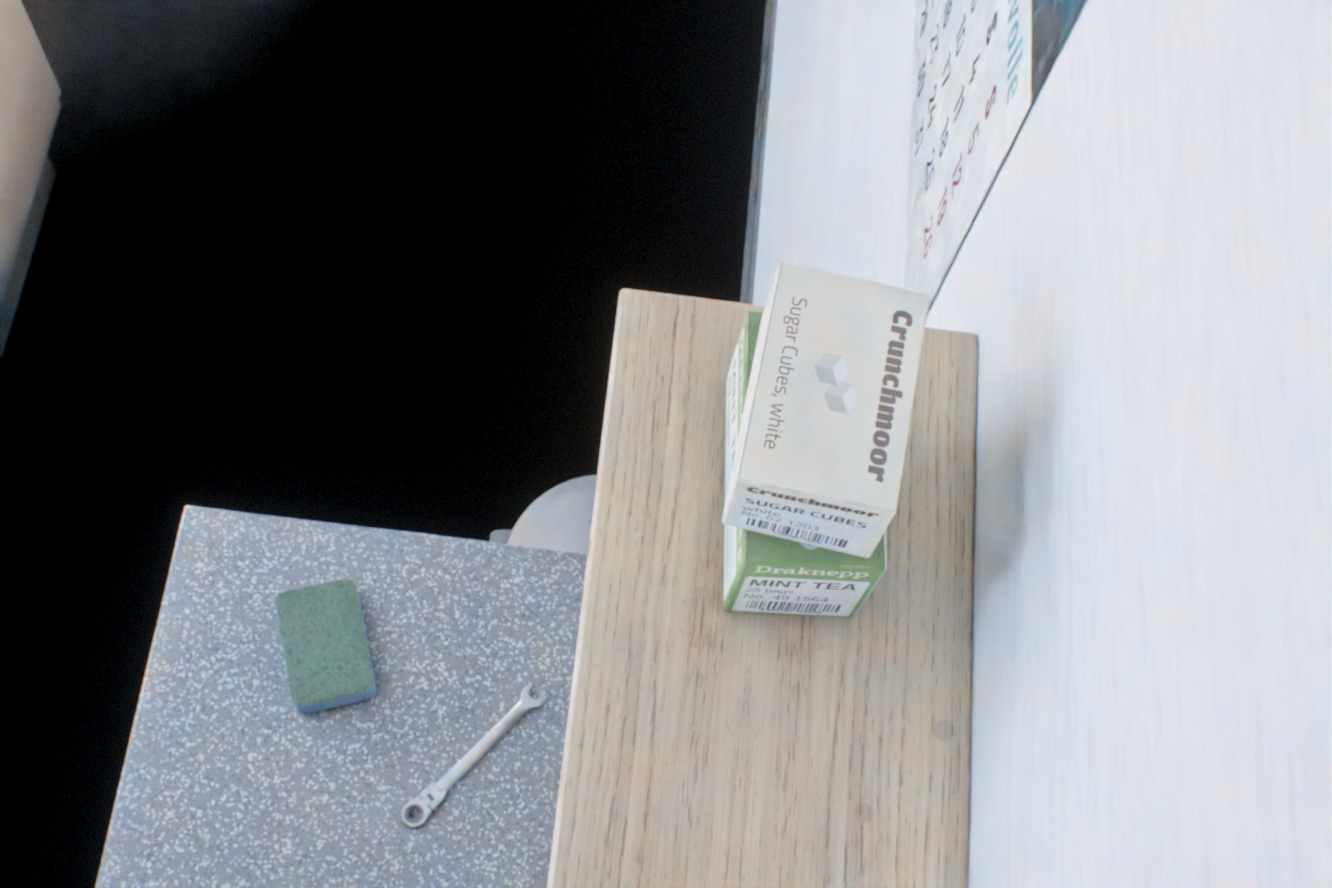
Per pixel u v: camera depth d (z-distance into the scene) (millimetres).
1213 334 528
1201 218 552
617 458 819
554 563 1318
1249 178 513
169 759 1228
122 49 2545
